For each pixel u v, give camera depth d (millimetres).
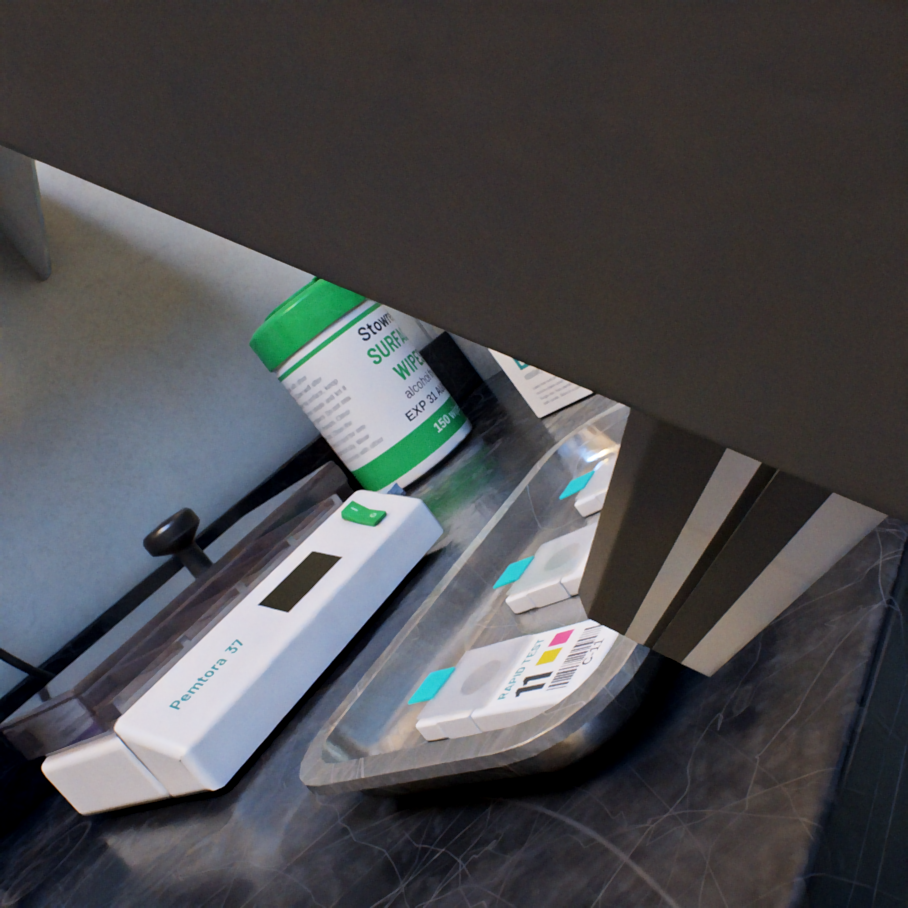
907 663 188
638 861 173
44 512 679
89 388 732
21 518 667
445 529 511
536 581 308
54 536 678
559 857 190
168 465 753
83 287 757
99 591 686
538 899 183
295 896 252
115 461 726
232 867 298
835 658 186
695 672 216
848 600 201
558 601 299
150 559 718
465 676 276
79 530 691
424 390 707
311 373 688
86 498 702
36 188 672
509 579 322
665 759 195
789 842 153
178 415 774
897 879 160
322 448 834
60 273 748
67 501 692
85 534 693
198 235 846
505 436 633
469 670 279
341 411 694
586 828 192
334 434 710
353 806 277
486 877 201
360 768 239
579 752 205
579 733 201
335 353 682
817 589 213
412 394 699
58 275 746
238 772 380
